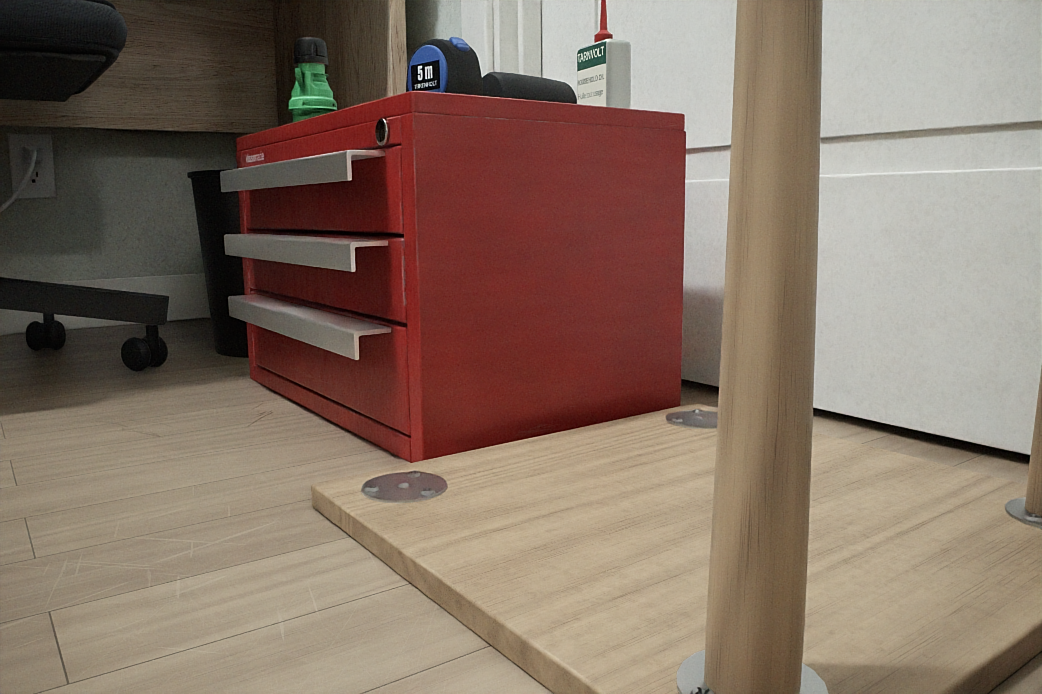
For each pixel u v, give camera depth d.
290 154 0.829
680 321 0.810
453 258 0.648
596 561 0.443
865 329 0.750
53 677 0.363
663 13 0.916
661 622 0.376
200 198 1.150
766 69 0.271
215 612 0.425
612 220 0.740
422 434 0.653
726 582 0.303
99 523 0.549
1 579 0.463
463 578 0.424
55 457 0.699
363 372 0.734
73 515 0.563
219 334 1.191
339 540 0.519
